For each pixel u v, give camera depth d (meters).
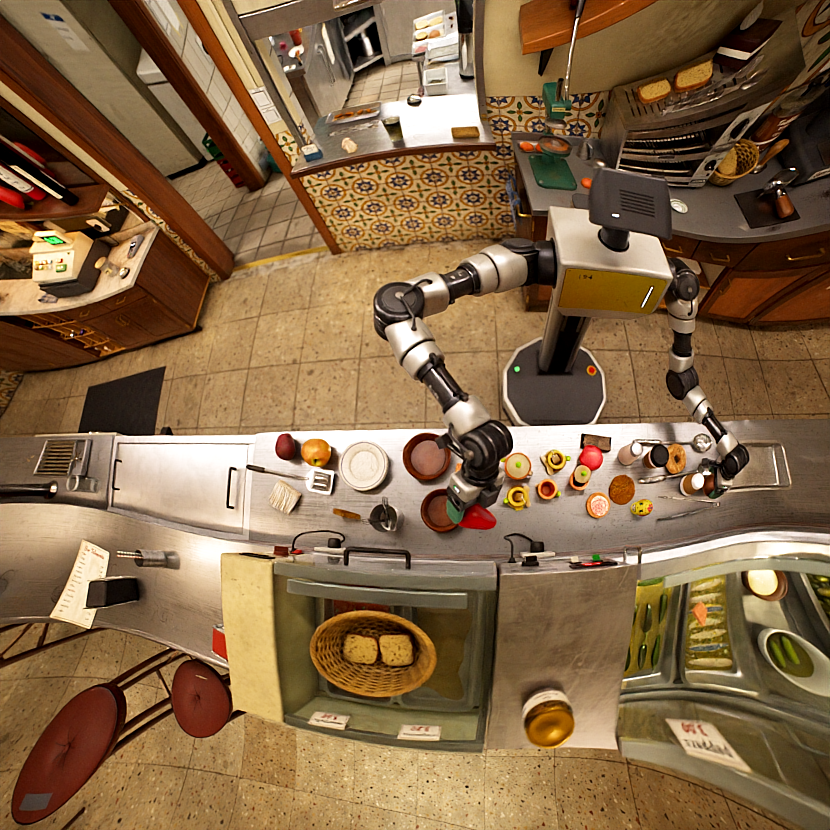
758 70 1.011
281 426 2.296
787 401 1.762
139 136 3.137
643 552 0.802
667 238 0.556
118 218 1.783
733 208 1.231
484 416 0.671
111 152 1.474
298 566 0.689
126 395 2.672
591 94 1.180
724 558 0.544
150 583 1.034
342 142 1.451
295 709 0.653
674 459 1.043
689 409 0.941
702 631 0.673
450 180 1.900
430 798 1.546
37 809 1.209
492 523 0.781
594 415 1.751
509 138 1.523
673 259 0.771
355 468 1.186
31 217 1.589
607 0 0.888
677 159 1.163
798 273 1.380
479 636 0.741
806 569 0.520
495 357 2.183
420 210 2.165
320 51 2.482
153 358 2.701
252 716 1.824
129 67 2.800
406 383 2.230
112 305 1.983
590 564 0.673
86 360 2.807
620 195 0.533
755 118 1.053
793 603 0.658
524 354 1.884
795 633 0.645
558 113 0.997
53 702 2.069
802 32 1.116
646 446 1.072
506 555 1.023
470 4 1.501
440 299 0.762
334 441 1.242
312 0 0.968
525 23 0.946
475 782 1.535
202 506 1.285
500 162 1.720
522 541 1.071
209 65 2.126
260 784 1.702
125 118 3.010
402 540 1.128
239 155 2.537
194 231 2.159
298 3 0.976
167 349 2.683
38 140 1.434
